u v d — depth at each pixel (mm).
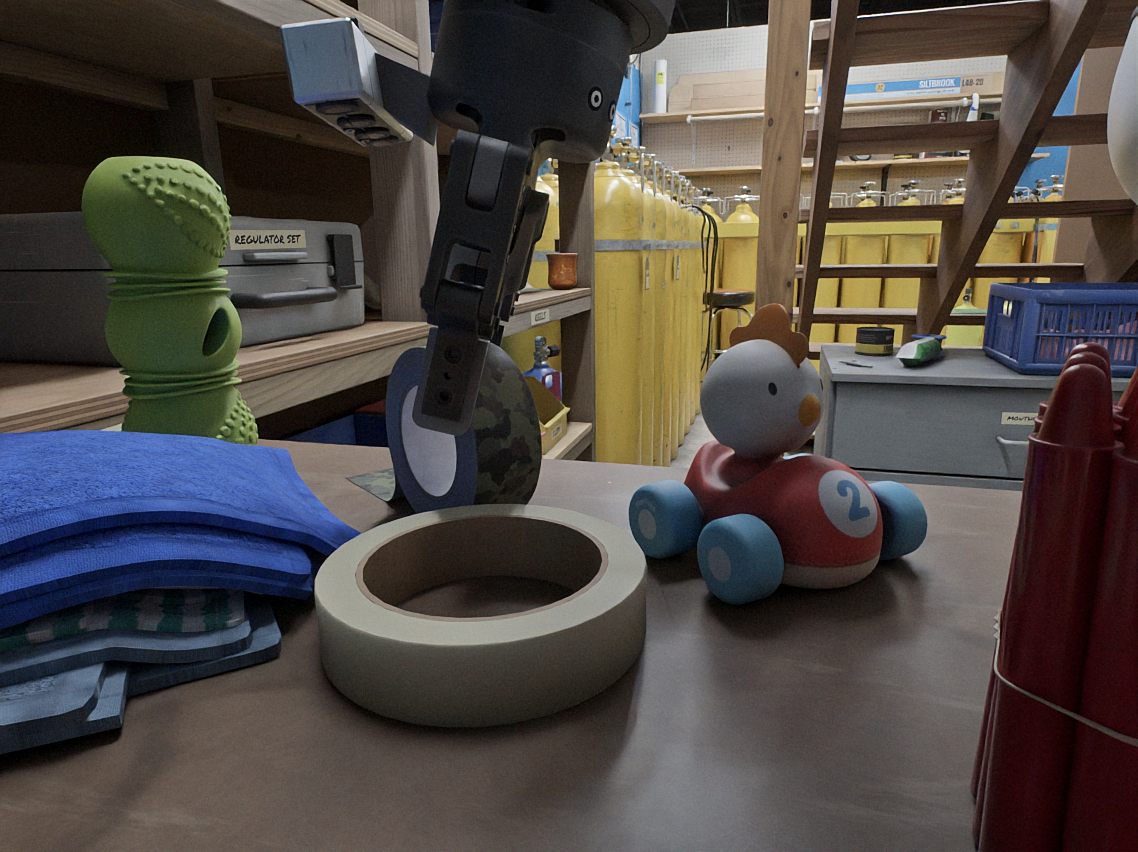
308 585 241
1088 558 115
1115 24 1455
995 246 4250
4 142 895
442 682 183
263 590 229
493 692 184
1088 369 113
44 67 899
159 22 796
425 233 1018
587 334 1937
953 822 153
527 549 268
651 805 159
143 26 809
